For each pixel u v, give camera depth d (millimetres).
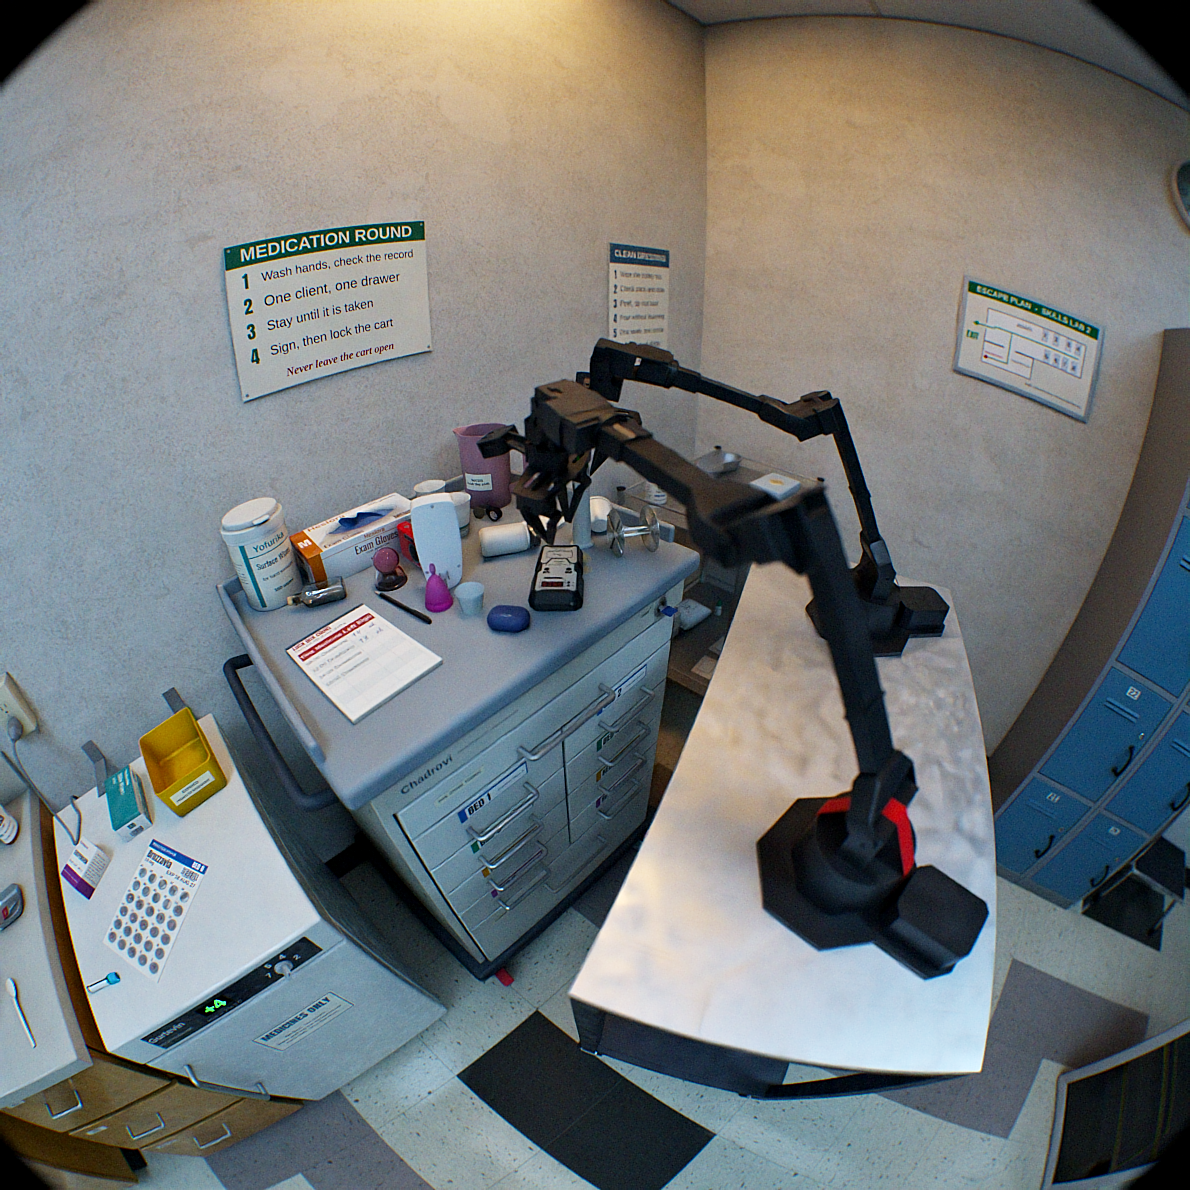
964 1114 575
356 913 996
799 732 673
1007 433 1096
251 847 599
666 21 776
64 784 599
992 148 627
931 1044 295
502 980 1043
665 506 1364
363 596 793
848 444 674
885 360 1274
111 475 565
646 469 484
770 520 372
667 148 1110
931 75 574
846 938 417
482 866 803
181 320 551
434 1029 989
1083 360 798
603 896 1359
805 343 1428
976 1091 624
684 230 1346
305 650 668
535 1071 911
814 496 395
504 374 1140
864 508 729
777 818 563
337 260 707
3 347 293
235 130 407
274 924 507
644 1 682
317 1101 733
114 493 581
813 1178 562
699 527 421
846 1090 437
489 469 984
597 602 775
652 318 1425
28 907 329
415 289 859
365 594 797
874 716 396
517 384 1183
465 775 660
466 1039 975
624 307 1317
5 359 307
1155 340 576
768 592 957
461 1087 854
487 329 1043
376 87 525
